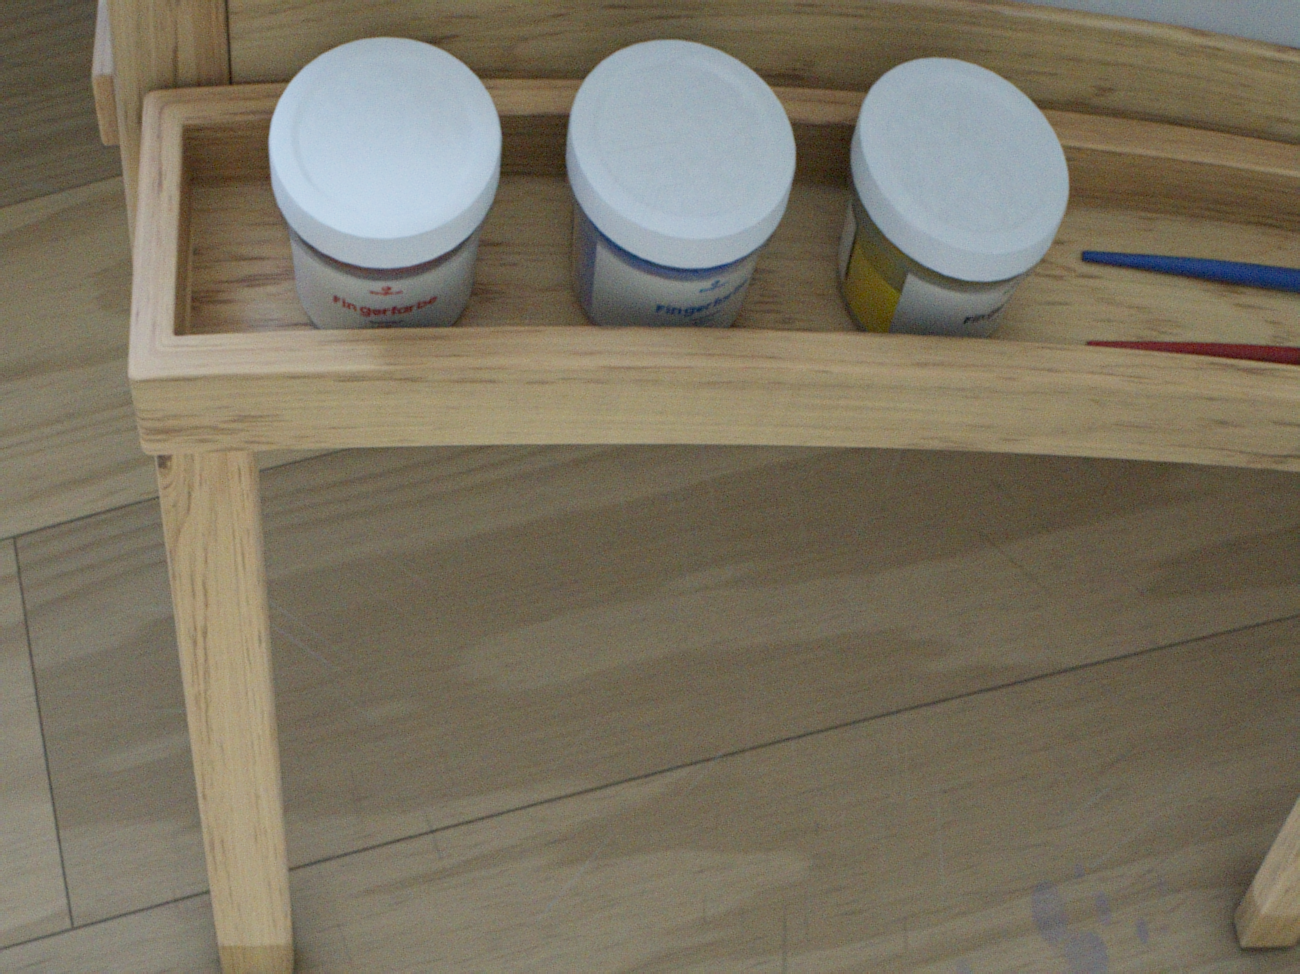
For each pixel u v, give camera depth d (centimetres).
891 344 49.2
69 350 98.1
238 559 66.7
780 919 91.4
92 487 95.9
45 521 95.2
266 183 52.7
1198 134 52.2
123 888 90.1
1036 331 52.8
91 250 99.9
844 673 95.1
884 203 46.9
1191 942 92.3
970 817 93.4
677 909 91.2
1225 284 53.9
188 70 50.5
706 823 92.5
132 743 92.1
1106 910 92.5
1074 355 49.5
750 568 96.5
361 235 45.5
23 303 98.8
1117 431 51.3
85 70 103.5
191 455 62.5
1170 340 53.1
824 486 98.1
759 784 93.2
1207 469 100.1
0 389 97.3
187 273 51.7
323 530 95.8
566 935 90.6
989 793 93.8
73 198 100.9
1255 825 94.2
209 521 65.1
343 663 93.8
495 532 96.2
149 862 90.5
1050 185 47.3
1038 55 51.1
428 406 49.7
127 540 95.1
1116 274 53.7
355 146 46.4
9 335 98.2
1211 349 52.5
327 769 92.3
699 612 95.6
